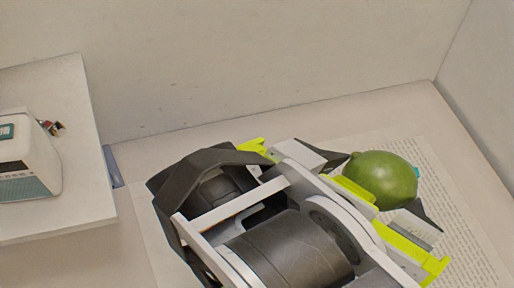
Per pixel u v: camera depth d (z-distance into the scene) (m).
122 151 0.819
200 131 0.845
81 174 0.515
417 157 0.819
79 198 0.499
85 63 0.644
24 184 0.458
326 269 0.241
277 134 0.843
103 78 0.681
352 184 0.389
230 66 0.736
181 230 0.276
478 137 0.847
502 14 0.686
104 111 0.747
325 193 0.265
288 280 0.235
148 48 0.654
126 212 0.755
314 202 0.264
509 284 0.690
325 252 0.242
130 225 0.743
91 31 0.597
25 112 0.442
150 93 0.741
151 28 0.623
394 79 0.893
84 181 0.511
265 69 0.766
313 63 0.785
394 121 0.862
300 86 0.833
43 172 0.452
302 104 0.881
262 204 0.333
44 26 0.567
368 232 0.250
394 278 0.237
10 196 0.475
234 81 0.772
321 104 0.881
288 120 0.860
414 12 0.735
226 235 0.311
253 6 0.638
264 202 0.349
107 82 0.691
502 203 0.770
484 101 0.799
